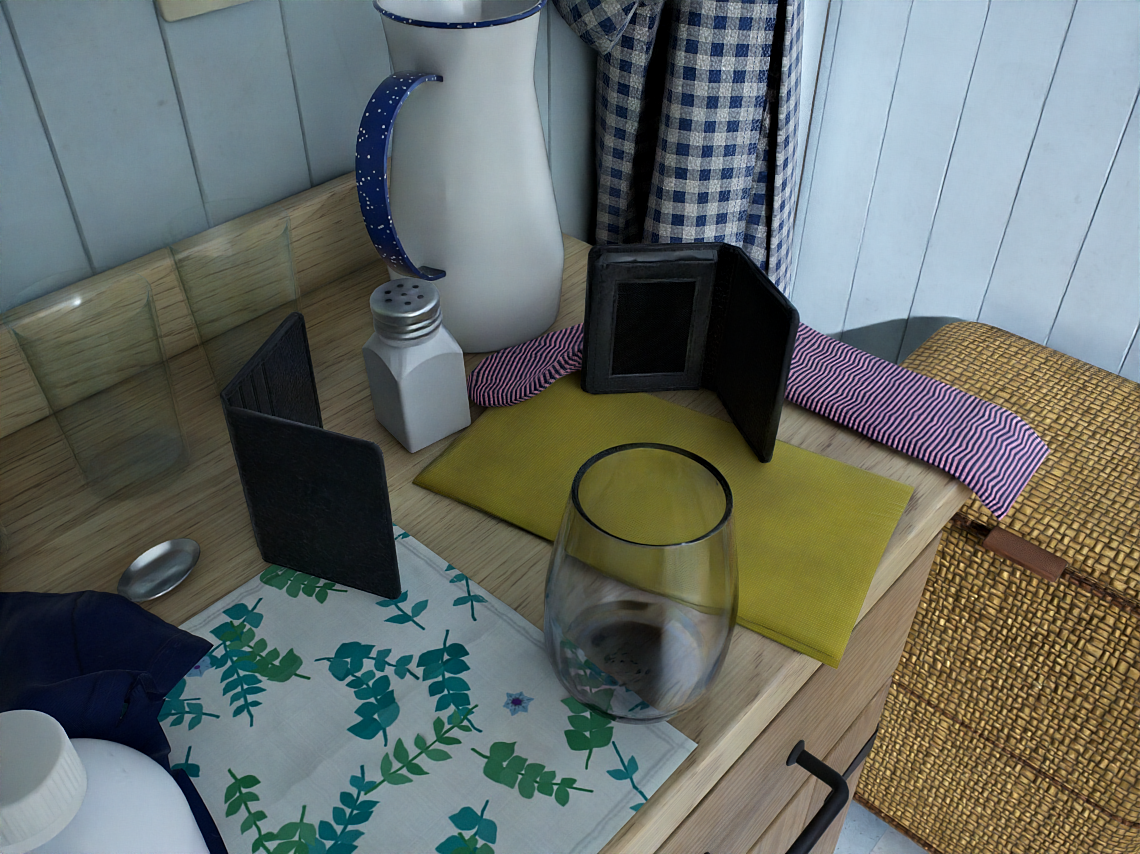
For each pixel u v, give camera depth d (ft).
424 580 1.776
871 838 4.342
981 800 3.847
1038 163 3.641
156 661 1.612
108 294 2.098
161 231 2.203
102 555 1.819
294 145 2.360
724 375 2.144
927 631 3.596
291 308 2.447
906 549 1.894
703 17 2.686
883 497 1.937
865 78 3.931
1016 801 3.719
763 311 1.909
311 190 2.423
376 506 1.599
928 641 3.618
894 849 4.304
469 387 2.178
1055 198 3.659
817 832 1.867
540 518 1.884
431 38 1.893
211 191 2.251
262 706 1.573
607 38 2.585
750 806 1.931
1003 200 3.794
